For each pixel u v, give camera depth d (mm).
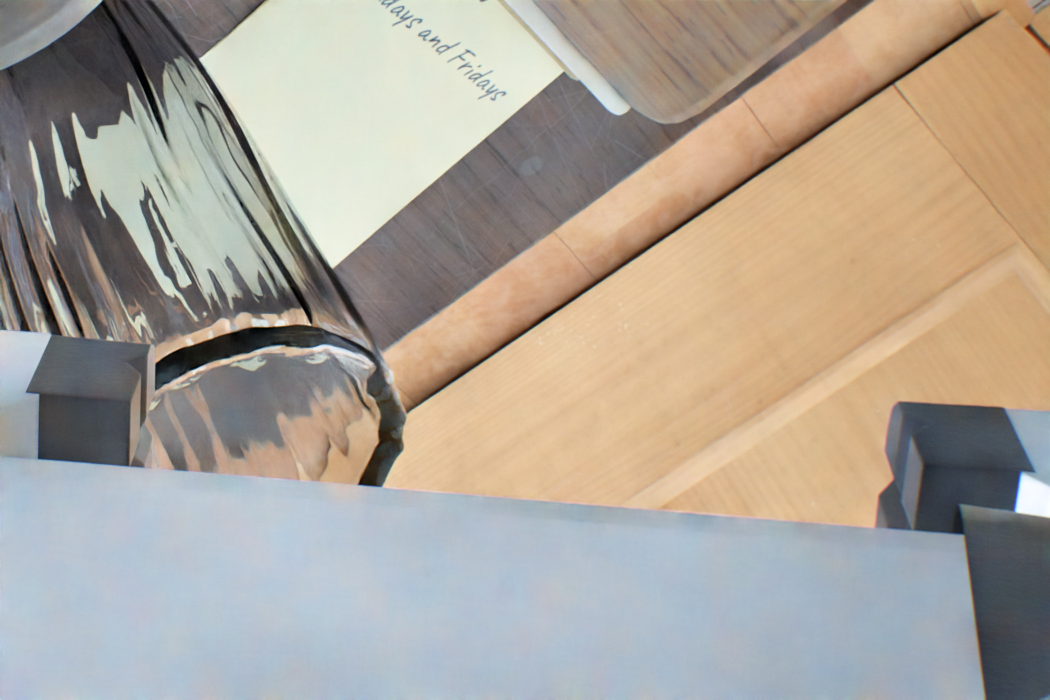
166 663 159
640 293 2157
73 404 221
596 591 170
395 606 167
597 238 2163
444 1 759
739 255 2126
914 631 166
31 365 227
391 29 759
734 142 2140
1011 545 175
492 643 163
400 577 171
